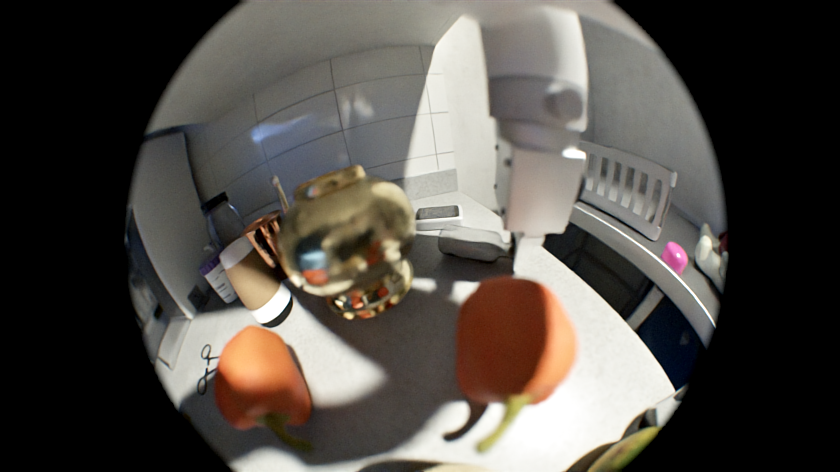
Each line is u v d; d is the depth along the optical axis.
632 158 0.124
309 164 0.324
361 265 0.118
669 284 0.066
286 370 0.077
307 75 0.219
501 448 0.054
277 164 0.295
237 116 0.191
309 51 0.155
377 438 0.069
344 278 0.116
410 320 0.158
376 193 0.133
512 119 0.084
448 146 0.395
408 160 0.388
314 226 0.107
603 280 0.628
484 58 0.075
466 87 0.329
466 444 0.062
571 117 0.055
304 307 0.181
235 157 0.238
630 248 0.129
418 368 0.117
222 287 0.170
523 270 0.187
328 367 0.118
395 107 0.318
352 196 0.121
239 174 0.262
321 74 0.229
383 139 0.349
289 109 0.245
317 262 0.106
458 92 0.333
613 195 0.253
